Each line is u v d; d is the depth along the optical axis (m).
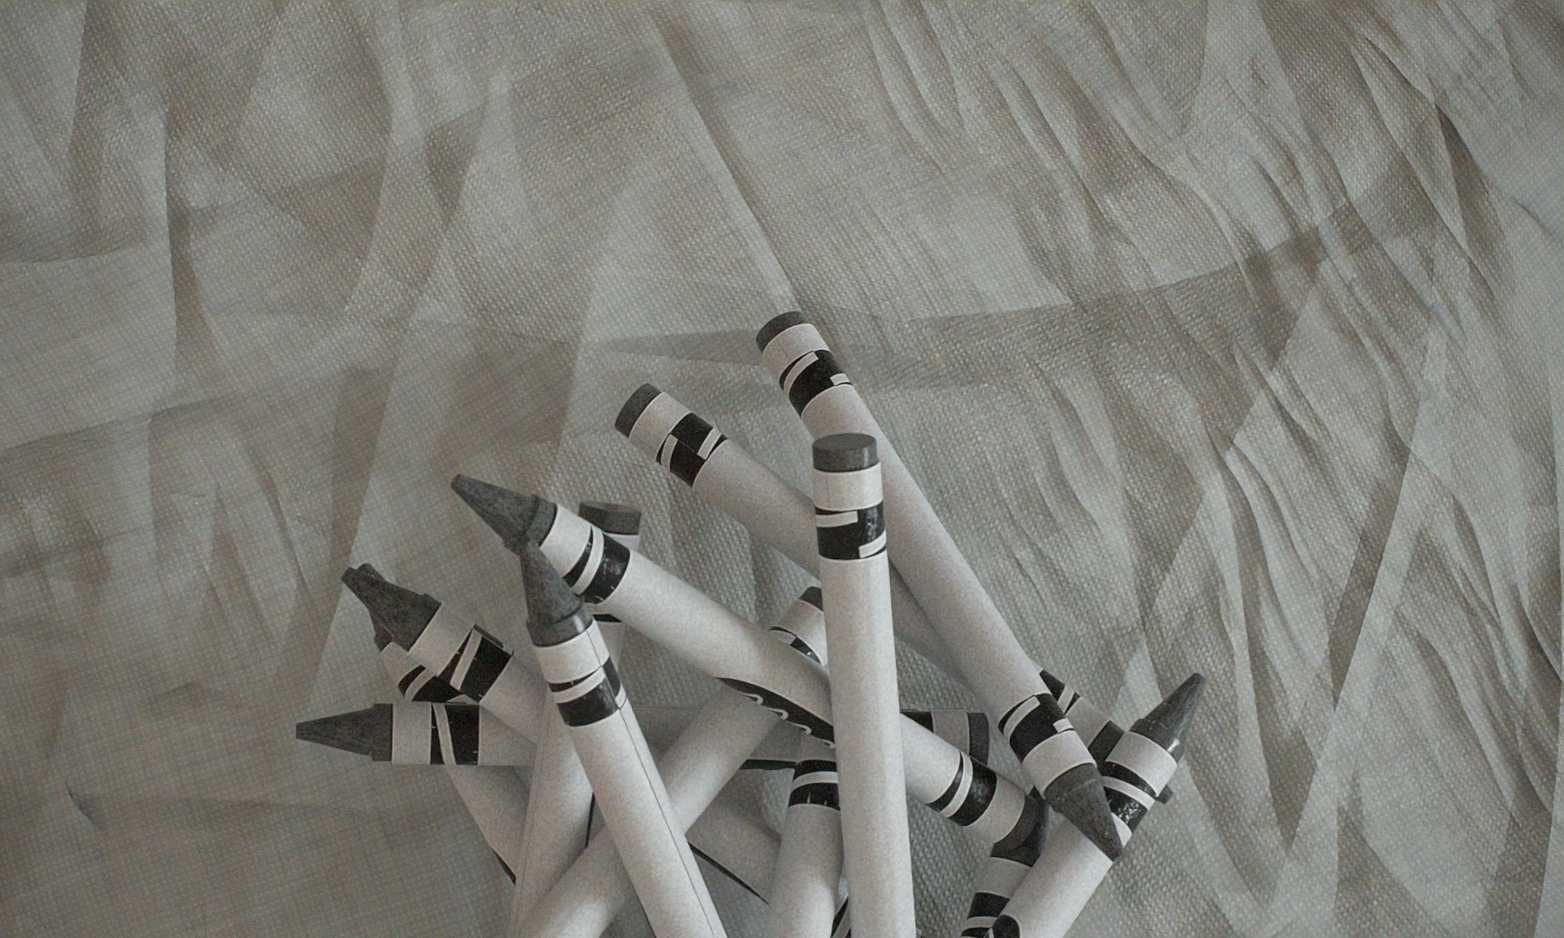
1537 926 0.466
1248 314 0.496
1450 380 0.492
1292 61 0.509
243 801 0.472
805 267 0.498
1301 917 0.467
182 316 0.496
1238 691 0.477
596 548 0.416
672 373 0.493
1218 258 0.499
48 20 0.510
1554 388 0.492
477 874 0.469
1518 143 0.505
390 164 0.504
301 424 0.490
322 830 0.471
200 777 0.473
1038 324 0.495
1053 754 0.438
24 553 0.484
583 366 0.493
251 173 0.503
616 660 0.430
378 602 0.436
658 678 0.478
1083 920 0.467
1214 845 0.470
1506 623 0.480
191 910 0.467
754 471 0.464
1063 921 0.437
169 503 0.487
